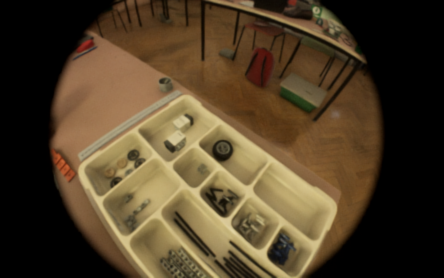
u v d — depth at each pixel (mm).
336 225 866
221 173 264
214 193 268
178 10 3246
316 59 2197
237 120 1337
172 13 3084
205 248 217
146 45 2085
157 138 326
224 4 1189
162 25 2596
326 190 294
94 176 260
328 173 1087
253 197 234
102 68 500
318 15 1083
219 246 220
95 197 213
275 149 346
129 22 2679
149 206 247
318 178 310
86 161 246
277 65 1947
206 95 1502
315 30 926
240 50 2118
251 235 224
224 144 310
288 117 1399
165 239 220
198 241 222
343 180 1057
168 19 2676
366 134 1355
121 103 401
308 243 199
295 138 1262
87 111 379
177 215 239
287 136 1269
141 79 467
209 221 241
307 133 1303
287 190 277
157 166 283
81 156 302
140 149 308
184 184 238
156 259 202
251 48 2186
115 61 529
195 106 350
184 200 257
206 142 315
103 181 263
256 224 237
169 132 337
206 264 181
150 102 409
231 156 312
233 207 252
